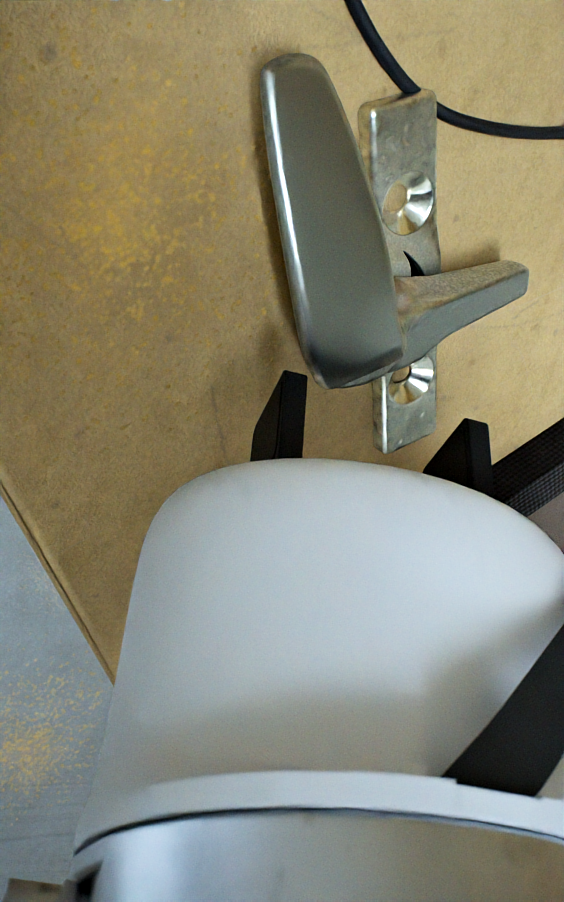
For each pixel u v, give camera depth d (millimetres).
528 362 249
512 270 204
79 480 190
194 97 165
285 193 156
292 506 134
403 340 180
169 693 120
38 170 156
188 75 162
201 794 103
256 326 196
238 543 131
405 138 187
